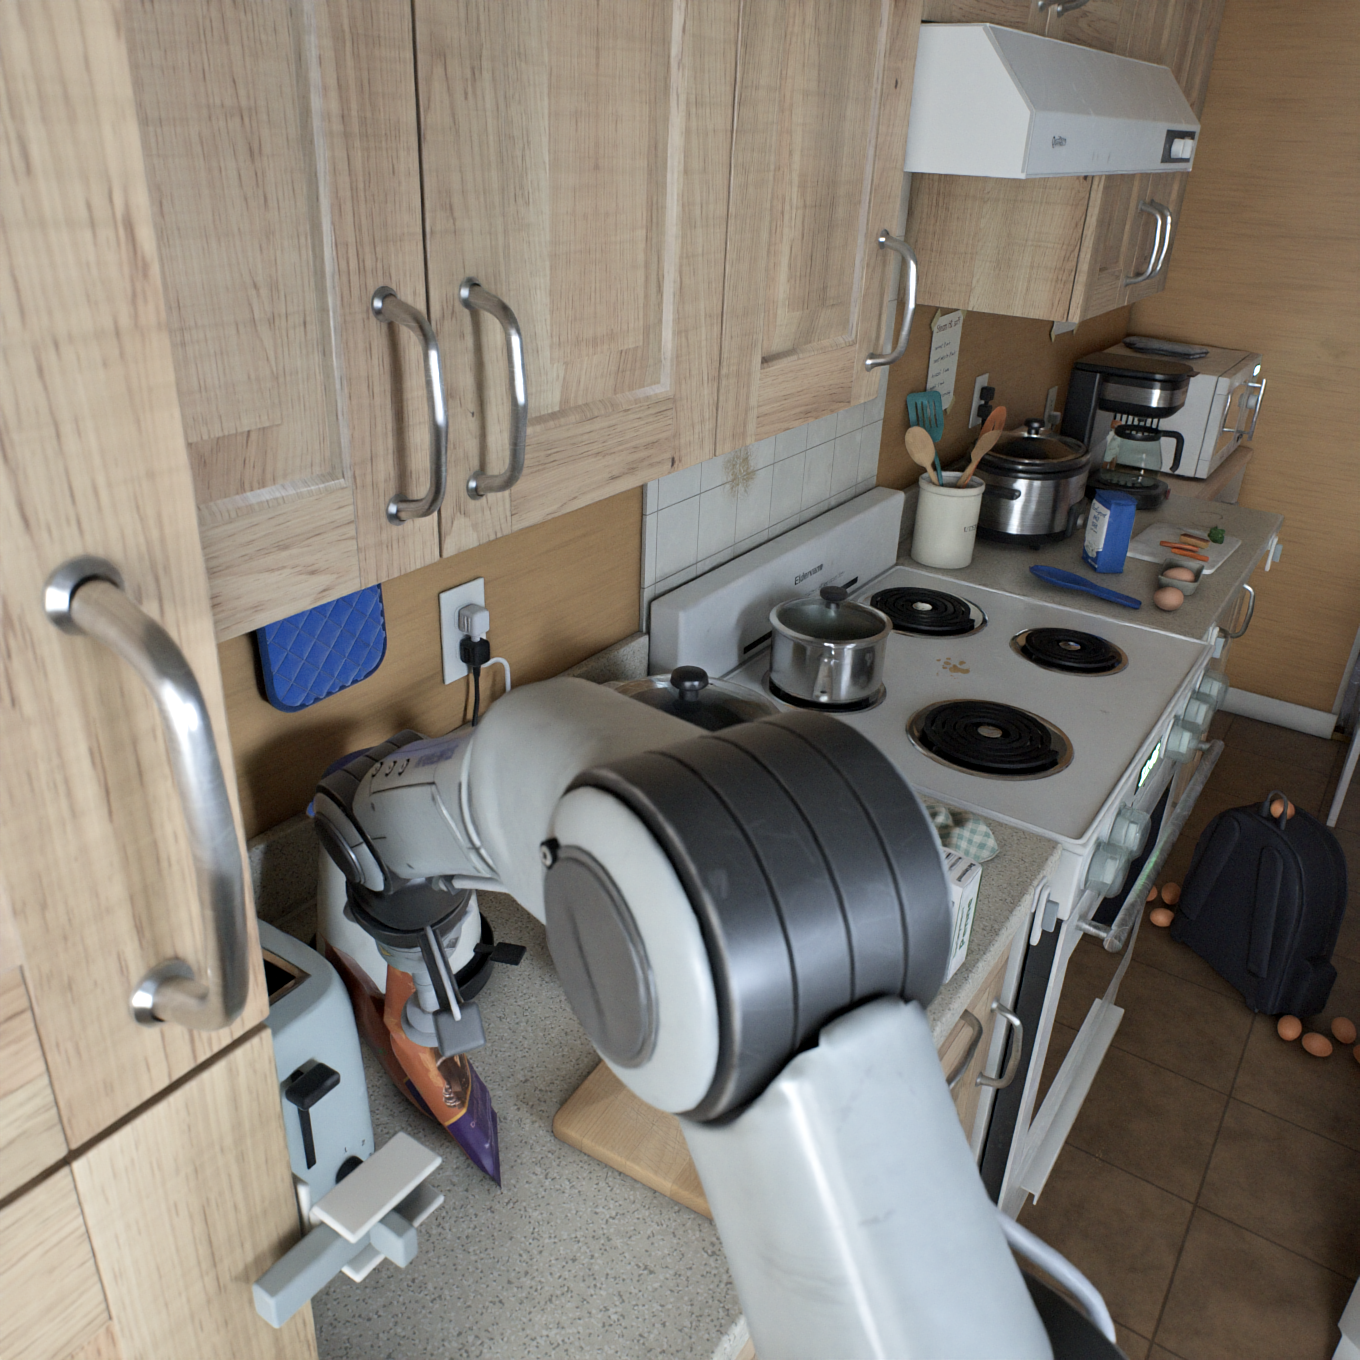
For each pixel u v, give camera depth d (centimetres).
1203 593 214.5
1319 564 344.3
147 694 30.9
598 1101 96.2
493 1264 84.0
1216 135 322.4
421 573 124.5
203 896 29.2
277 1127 40.0
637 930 26.7
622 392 91.6
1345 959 261.7
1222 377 292.3
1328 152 309.2
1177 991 249.7
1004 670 180.8
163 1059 34.9
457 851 44.3
